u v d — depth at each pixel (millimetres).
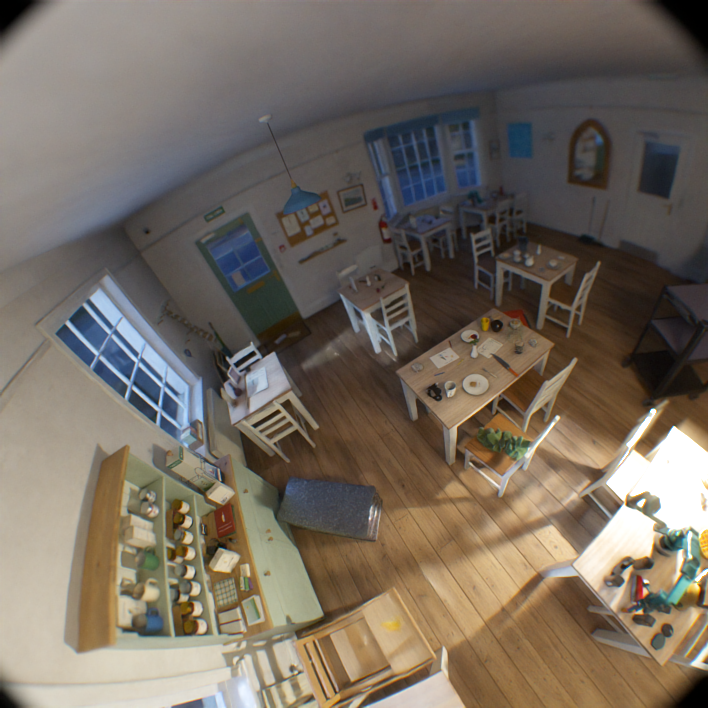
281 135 2731
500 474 1676
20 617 371
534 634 1156
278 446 2844
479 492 2021
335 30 500
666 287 1451
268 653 1255
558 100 2793
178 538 1198
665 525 747
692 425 1488
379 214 4287
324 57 697
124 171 913
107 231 2202
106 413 1361
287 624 1222
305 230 3929
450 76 1681
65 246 1407
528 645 1122
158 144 858
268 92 897
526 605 1311
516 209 4232
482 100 3649
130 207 1955
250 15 316
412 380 2152
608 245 3555
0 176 295
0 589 369
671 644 472
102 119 411
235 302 4088
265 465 2908
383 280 3379
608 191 3048
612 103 2151
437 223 4228
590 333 2623
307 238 4011
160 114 591
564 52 965
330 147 3358
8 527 509
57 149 386
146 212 2791
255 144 2535
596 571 869
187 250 3339
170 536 1253
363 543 2039
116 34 199
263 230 3657
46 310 1152
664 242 2612
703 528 696
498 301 3399
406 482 2310
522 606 1317
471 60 1162
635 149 2286
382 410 2949
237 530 1554
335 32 513
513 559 1566
